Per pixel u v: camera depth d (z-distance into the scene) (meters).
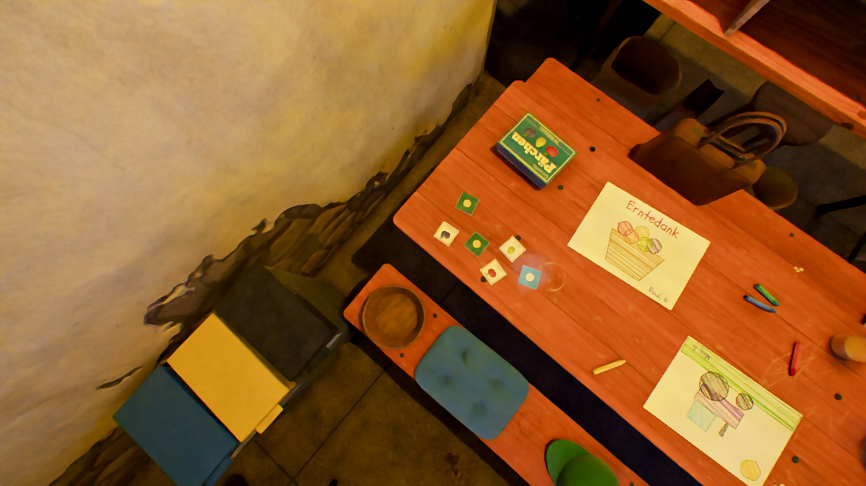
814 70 0.780
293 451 1.407
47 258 0.514
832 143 1.539
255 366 0.902
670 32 1.658
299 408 1.434
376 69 0.857
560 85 1.112
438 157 1.596
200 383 0.900
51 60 0.375
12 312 0.528
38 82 0.378
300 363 0.899
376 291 0.946
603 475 0.845
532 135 0.732
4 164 0.401
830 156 1.529
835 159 1.526
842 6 0.804
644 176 0.754
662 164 0.957
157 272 0.719
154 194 0.586
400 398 1.426
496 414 0.928
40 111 0.395
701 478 0.653
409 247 1.530
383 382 1.439
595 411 1.391
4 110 0.371
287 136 0.757
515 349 1.441
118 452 1.137
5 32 0.336
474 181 0.766
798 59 0.786
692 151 0.864
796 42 0.793
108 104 0.444
